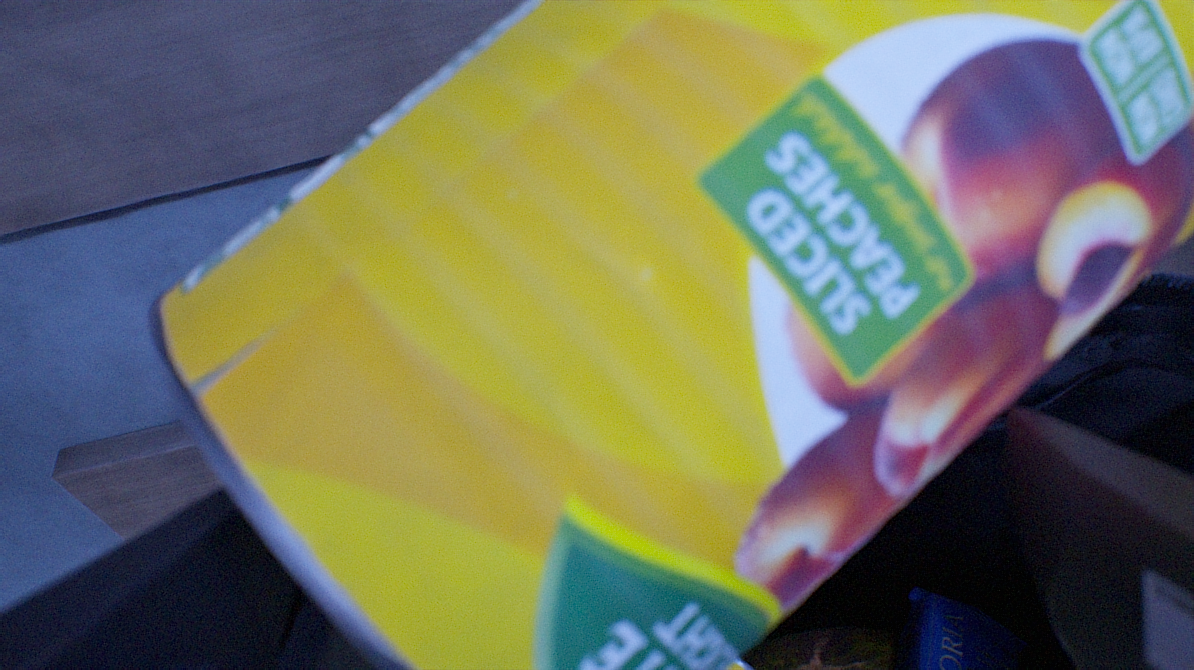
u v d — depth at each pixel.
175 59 0.294
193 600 0.084
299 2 0.286
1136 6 0.085
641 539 0.080
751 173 0.080
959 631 0.291
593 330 0.078
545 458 0.077
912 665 0.279
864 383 0.084
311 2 0.287
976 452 0.255
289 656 0.167
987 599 0.331
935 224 0.083
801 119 0.081
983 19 0.083
